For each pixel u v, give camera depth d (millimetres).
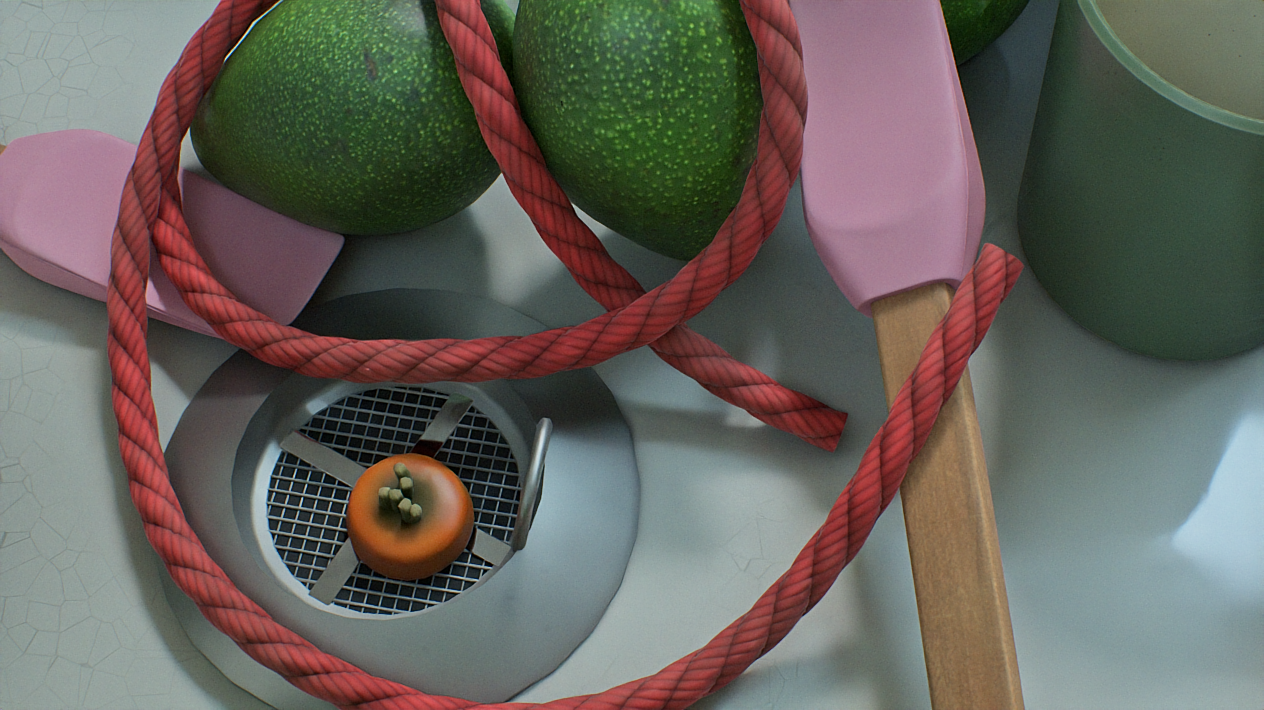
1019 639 393
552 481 402
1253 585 399
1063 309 434
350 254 449
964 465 372
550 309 440
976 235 392
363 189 404
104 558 404
